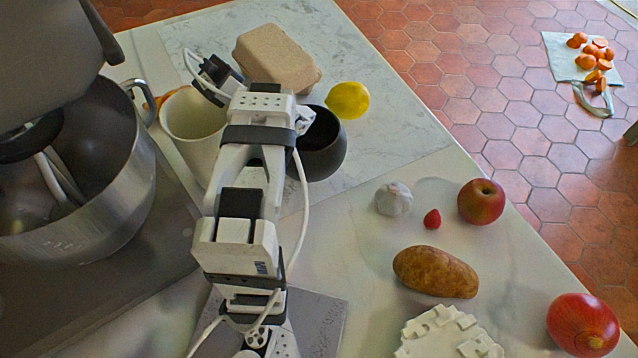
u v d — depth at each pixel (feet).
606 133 6.159
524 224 1.933
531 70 6.855
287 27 2.659
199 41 2.571
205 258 0.923
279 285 1.033
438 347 1.541
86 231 1.290
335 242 1.867
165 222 1.765
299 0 2.813
